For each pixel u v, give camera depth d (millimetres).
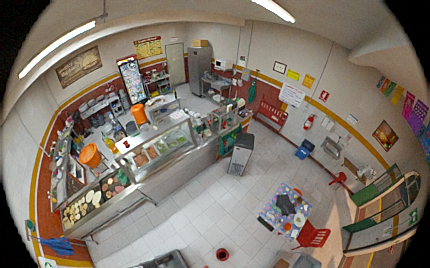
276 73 2742
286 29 1867
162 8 1102
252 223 2050
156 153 1958
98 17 503
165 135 2194
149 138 1456
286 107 3036
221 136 2400
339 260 1127
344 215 1882
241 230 1963
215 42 3494
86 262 789
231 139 2637
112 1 354
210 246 1751
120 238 1567
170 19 1453
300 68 2213
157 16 1278
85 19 370
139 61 3694
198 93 4684
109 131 2380
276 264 1358
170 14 1380
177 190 2433
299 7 600
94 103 3001
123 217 1873
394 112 763
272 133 3723
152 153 1968
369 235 851
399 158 779
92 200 1237
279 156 3142
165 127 1592
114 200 1309
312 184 2575
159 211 2098
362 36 358
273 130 3762
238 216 2146
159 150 2008
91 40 827
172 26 3547
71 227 791
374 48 200
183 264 1334
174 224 1968
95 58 2378
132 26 1148
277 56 2453
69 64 1701
